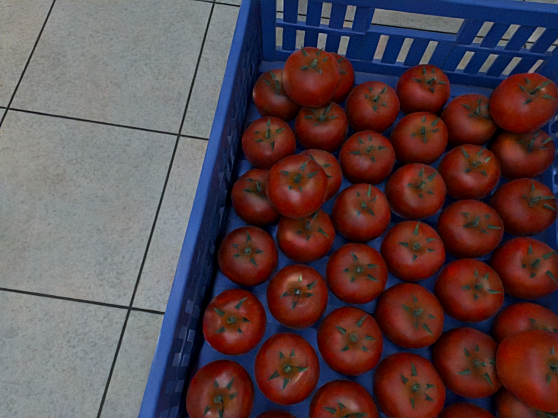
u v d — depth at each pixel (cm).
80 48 82.5
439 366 44.5
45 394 61.4
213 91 79.7
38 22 84.4
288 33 56.9
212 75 81.0
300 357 42.9
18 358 63.0
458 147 52.4
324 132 52.2
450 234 48.7
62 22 84.5
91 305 65.7
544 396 38.1
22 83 79.5
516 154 51.6
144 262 68.2
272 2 51.9
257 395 46.4
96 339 64.0
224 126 42.6
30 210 70.9
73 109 77.8
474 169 50.7
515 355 39.7
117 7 86.1
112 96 78.9
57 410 60.7
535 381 38.2
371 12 51.4
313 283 45.1
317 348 48.2
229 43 83.6
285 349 43.1
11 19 84.4
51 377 62.2
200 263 44.0
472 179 50.3
